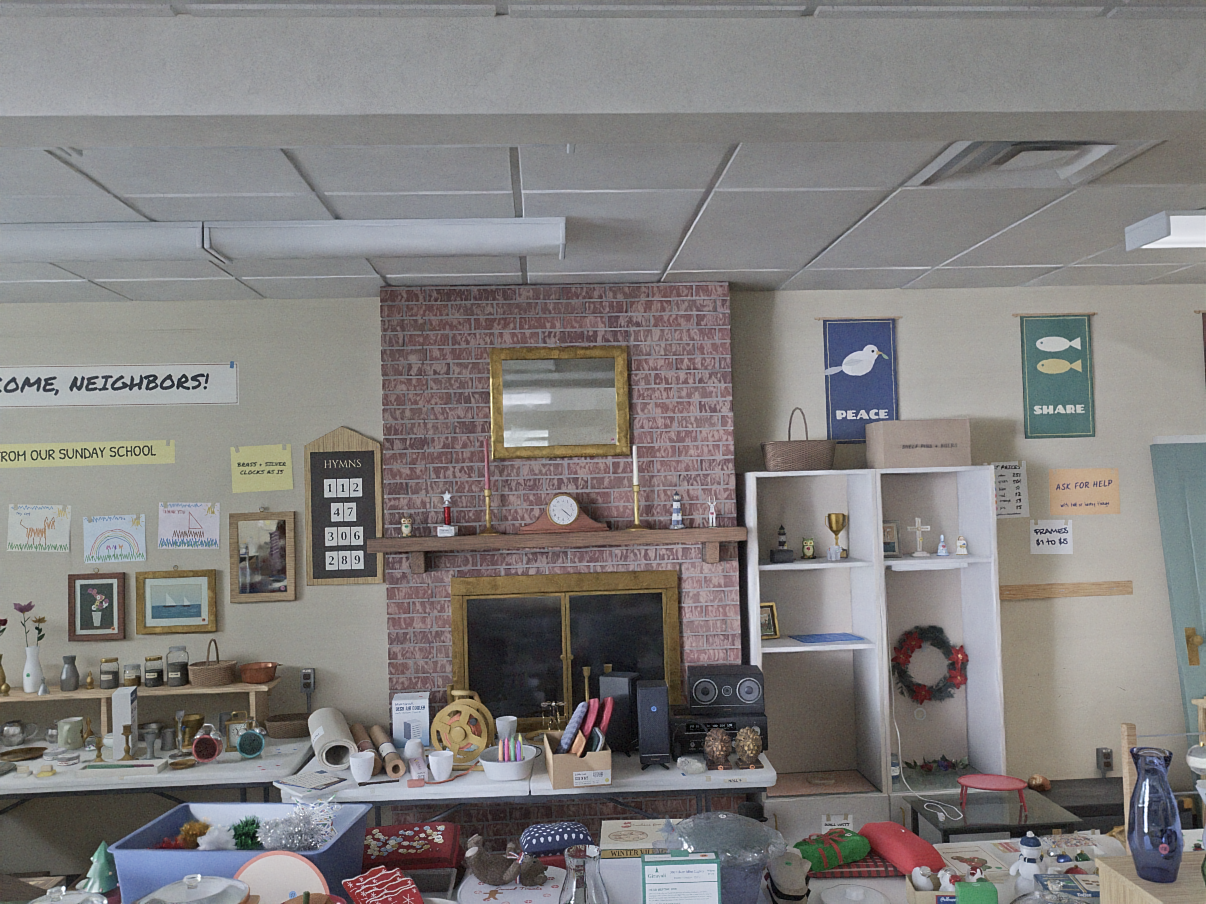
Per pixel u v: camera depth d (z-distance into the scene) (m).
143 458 4.708
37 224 3.327
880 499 4.549
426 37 1.963
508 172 2.945
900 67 2.025
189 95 1.929
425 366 4.517
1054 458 5.004
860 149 2.833
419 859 2.663
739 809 2.791
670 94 1.992
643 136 2.121
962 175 3.115
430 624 4.480
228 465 4.735
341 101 1.948
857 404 4.929
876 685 4.556
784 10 1.979
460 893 2.429
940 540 4.942
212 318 4.751
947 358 4.984
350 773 3.871
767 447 4.656
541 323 4.557
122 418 4.709
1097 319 5.042
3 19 1.910
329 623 4.742
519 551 4.523
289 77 1.943
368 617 4.755
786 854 2.642
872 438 4.794
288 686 4.721
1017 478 4.987
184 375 4.733
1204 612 4.845
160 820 2.606
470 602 4.762
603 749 3.792
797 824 4.457
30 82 1.910
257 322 4.765
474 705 3.983
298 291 4.595
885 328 4.951
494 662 4.760
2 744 4.497
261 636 4.720
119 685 4.577
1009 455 4.989
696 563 4.569
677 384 4.592
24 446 4.674
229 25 1.938
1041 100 2.042
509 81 1.971
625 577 4.523
